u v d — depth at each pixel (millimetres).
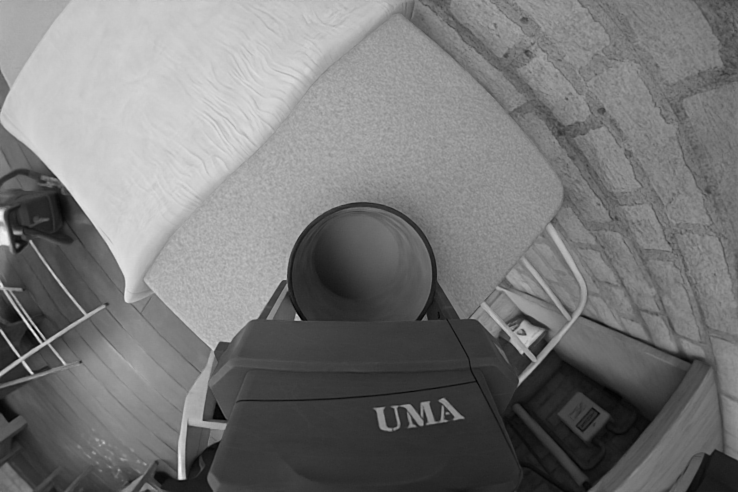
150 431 1173
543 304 825
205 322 246
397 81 233
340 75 230
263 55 222
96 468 1189
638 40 138
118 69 212
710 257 202
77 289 1074
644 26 125
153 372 1139
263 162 235
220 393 93
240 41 219
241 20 216
